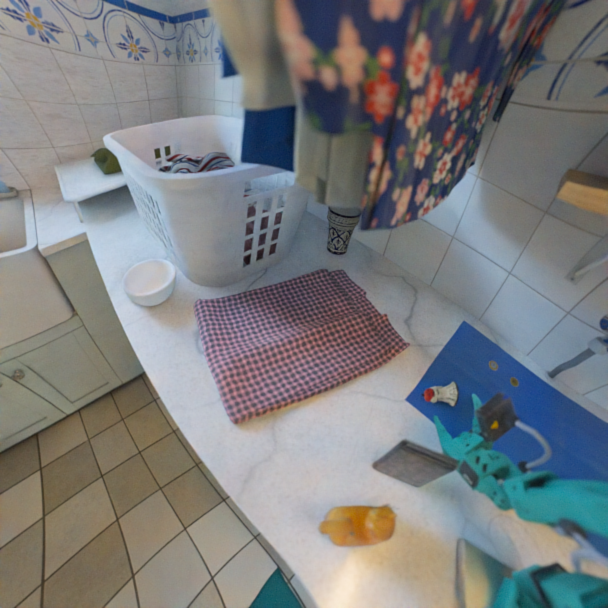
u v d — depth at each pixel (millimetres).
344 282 641
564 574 215
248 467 343
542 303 473
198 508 931
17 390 795
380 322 560
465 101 253
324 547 274
